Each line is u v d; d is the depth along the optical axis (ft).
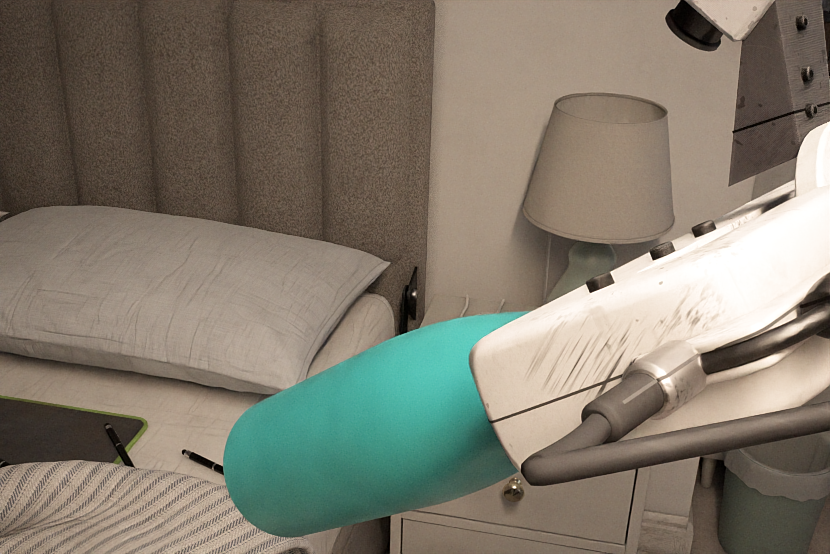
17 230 5.002
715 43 0.856
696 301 0.595
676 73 5.162
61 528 3.366
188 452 4.092
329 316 4.697
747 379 0.591
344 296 4.914
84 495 3.403
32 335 4.443
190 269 4.612
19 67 5.684
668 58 5.137
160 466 4.050
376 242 5.683
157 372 4.397
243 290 4.502
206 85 5.490
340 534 4.890
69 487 3.375
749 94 0.803
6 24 5.581
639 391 0.527
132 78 5.607
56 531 3.355
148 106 5.675
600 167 4.565
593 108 5.053
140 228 4.969
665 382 0.538
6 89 5.767
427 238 5.903
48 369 4.716
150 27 5.411
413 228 5.673
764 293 0.597
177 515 3.415
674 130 5.295
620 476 4.664
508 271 5.882
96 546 3.283
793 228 0.638
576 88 5.311
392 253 5.716
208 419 4.371
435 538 5.083
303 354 4.319
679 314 0.600
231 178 5.781
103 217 5.125
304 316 4.511
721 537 6.561
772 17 0.768
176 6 5.351
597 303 0.634
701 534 6.687
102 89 5.629
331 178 5.580
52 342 4.422
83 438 4.192
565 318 0.649
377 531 5.864
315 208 5.736
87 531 3.358
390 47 5.166
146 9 5.393
